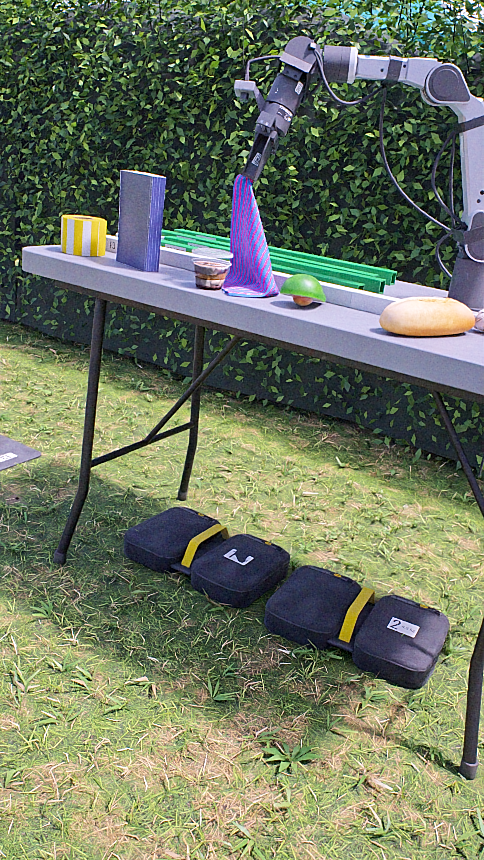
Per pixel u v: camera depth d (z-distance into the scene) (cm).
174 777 123.3
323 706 142.0
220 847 112.0
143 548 181.0
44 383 300.5
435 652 154.8
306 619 159.7
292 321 121.6
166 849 108.4
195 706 139.5
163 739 130.9
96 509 206.9
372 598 172.3
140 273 141.8
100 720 133.3
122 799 118.0
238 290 132.9
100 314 159.2
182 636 158.7
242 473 238.3
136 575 178.5
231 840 113.3
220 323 129.6
